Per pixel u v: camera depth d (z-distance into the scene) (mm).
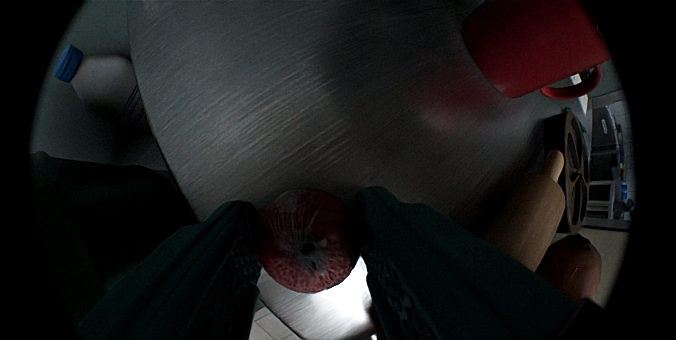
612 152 605
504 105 108
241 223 56
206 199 80
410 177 93
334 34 92
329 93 90
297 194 59
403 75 96
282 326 899
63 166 56
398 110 94
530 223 66
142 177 156
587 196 103
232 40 85
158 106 78
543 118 119
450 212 96
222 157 82
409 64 97
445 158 97
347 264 53
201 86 82
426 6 104
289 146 87
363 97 92
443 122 98
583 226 656
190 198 79
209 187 81
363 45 94
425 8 103
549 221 61
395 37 97
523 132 110
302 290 52
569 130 96
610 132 585
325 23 92
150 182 162
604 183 757
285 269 51
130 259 83
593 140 867
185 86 81
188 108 81
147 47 77
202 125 81
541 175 76
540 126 116
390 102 94
